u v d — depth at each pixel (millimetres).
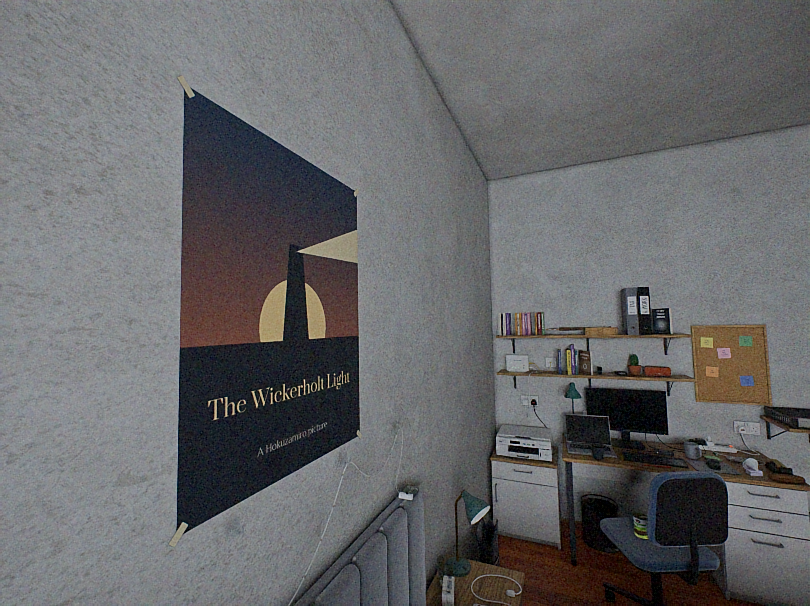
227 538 699
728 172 2738
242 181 768
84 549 494
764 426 2587
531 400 3215
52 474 467
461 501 2195
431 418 1774
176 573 607
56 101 487
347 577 924
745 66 1966
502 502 2849
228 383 715
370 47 1343
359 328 1185
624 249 2990
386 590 1091
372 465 1224
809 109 2387
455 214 2353
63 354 482
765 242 2632
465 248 2563
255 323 784
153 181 599
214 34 721
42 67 475
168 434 604
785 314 2570
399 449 1424
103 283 528
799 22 1680
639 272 2939
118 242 548
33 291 458
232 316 730
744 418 2633
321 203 1021
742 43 1801
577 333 3101
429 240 1860
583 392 3061
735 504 2166
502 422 3316
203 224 679
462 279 2447
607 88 2129
